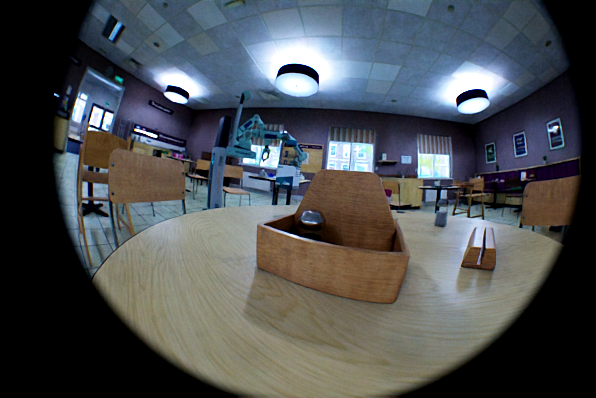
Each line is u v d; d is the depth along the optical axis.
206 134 5.544
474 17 1.018
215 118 5.643
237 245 0.193
